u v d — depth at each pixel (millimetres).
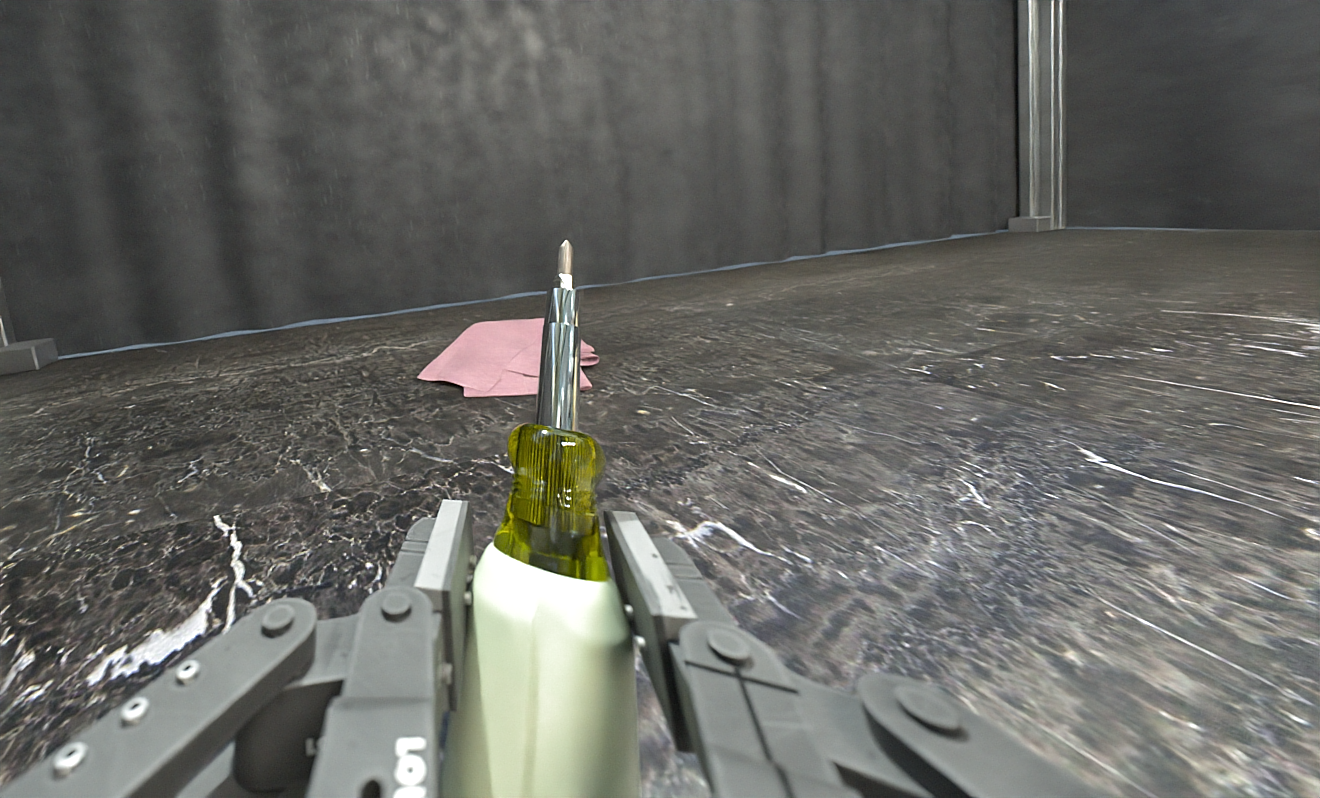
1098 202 782
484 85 598
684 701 59
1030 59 794
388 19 561
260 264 542
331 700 58
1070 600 128
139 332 524
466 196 599
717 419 245
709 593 74
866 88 745
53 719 119
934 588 135
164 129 511
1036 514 160
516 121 612
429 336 456
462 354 361
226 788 56
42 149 484
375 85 562
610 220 640
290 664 59
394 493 204
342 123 555
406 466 225
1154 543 144
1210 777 90
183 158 522
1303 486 163
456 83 585
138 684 127
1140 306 367
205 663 58
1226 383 237
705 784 95
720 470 200
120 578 167
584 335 415
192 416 308
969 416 227
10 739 115
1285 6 601
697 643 59
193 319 528
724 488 188
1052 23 765
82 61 491
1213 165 669
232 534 185
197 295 530
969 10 790
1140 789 89
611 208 639
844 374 287
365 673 56
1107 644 116
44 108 481
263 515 196
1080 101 782
